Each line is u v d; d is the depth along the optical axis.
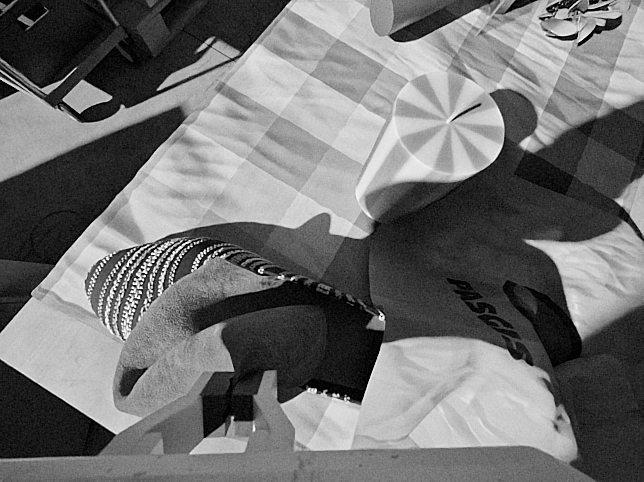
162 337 0.151
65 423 0.762
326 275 0.214
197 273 0.156
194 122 0.230
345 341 0.192
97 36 1.028
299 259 0.214
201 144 0.226
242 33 1.277
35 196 1.024
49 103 0.951
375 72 0.261
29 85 0.880
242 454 0.061
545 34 0.288
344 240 0.221
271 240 0.215
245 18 1.297
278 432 0.075
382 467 0.057
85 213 1.030
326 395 0.152
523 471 0.057
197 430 0.090
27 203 1.016
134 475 0.054
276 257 0.213
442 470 0.057
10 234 0.987
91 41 1.021
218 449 0.182
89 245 0.198
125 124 1.122
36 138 1.072
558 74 0.283
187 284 0.154
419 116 0.135
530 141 0.261
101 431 0.887
